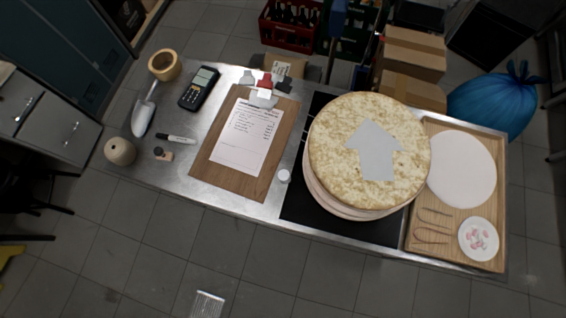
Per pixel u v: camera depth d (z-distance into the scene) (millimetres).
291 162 722
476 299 1327
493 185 665
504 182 650
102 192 1620
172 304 1382
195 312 1364
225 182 707
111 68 1755
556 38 1730
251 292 1398
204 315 1360
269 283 1412
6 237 1248
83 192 1624
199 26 2074
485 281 1356
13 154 1610
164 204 1583
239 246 1487
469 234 617
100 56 1628
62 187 1640
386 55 1131
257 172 712
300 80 811
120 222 1550
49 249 1500
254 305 1374
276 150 732
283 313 1355
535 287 1335
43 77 1302
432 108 1024
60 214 1576
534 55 1880
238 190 698
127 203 1591
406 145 568
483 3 1525
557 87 1615
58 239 1520
